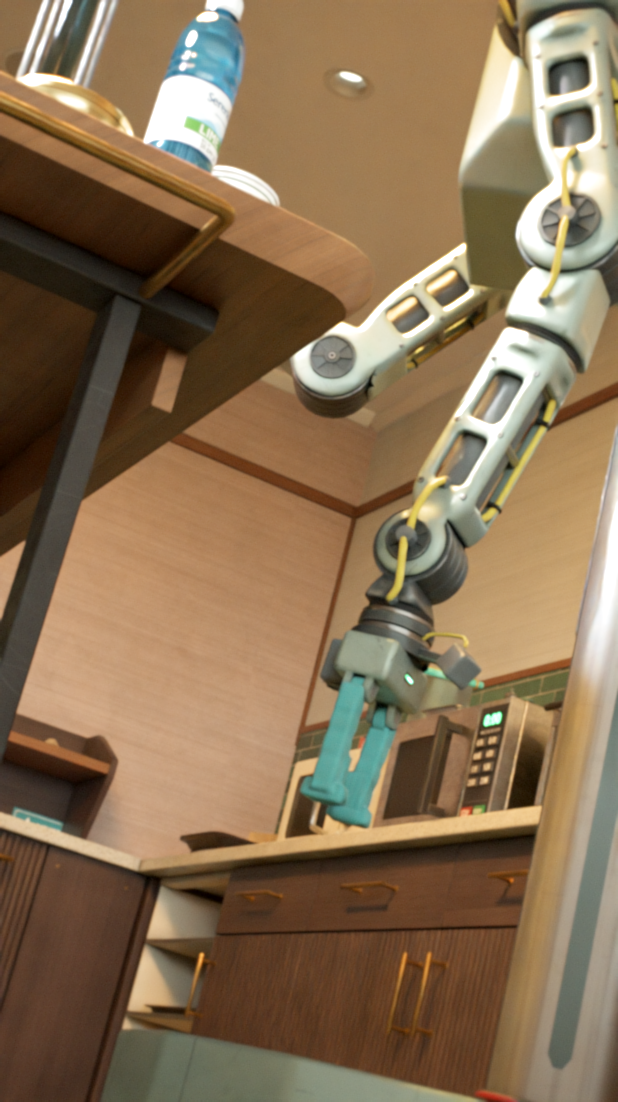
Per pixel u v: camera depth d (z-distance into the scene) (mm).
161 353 1591
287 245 1436
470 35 4147
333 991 3750
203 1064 1349
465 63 4251
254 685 5883
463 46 4192
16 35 4604
